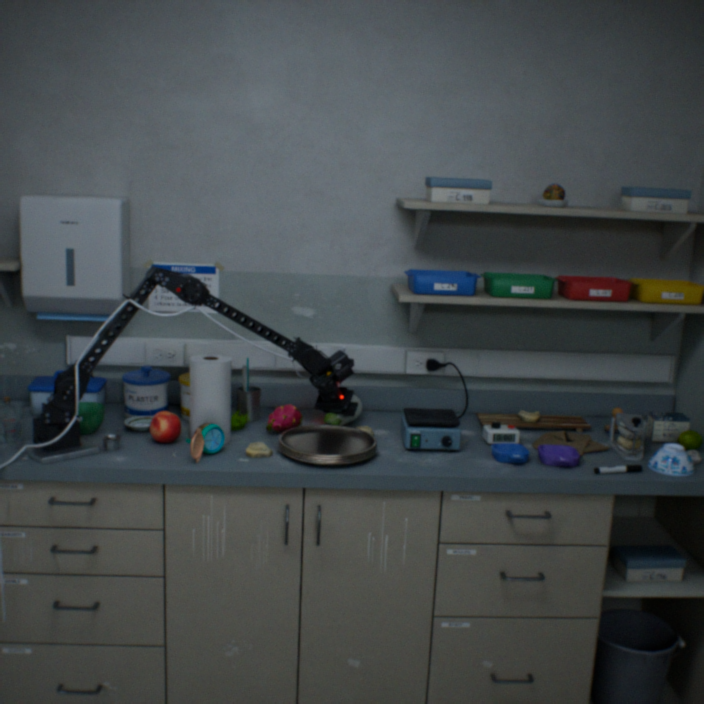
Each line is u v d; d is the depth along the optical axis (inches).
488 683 92.64
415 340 107.19
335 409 98.79
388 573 89.19
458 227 104.40
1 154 99.85
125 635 89.27
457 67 100.31
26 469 84.29
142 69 98.60
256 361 105.56
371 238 104.17
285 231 103.47
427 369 104.96
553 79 101.13
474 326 107.18
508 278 102.72
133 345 104.37
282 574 88.63
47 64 97.94
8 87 98.27
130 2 96.95
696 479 88.87
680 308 98.62
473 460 91.75
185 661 90.27
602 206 104.70
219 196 102.18
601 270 106.43
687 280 107.25
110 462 86.25
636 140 103.16
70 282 98.33
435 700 92.77
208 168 101.41
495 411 108.90
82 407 96.33
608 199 104.55
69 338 103.78
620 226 105.35
